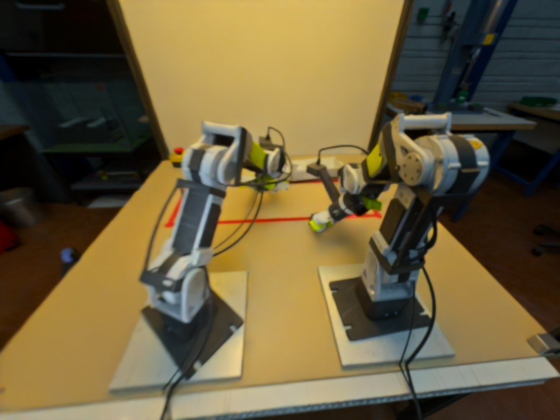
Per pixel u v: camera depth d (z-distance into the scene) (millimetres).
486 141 2685
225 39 828
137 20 775
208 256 386
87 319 454
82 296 494
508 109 2458
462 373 389
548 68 2229
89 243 1728
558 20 2001
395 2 806
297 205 783
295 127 1050
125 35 774
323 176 580
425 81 2248
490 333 441
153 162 2411
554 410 967
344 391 367
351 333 418
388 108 1711
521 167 2917
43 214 1957
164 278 335
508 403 984
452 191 256
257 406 351
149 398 357
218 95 939
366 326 429
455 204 267
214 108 968
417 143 281
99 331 435
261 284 525
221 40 828
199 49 839
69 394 357
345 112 1028
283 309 476
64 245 1708
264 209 762
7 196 1865
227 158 369
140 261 575
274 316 464
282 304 485
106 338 425
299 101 981
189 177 371
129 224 691
